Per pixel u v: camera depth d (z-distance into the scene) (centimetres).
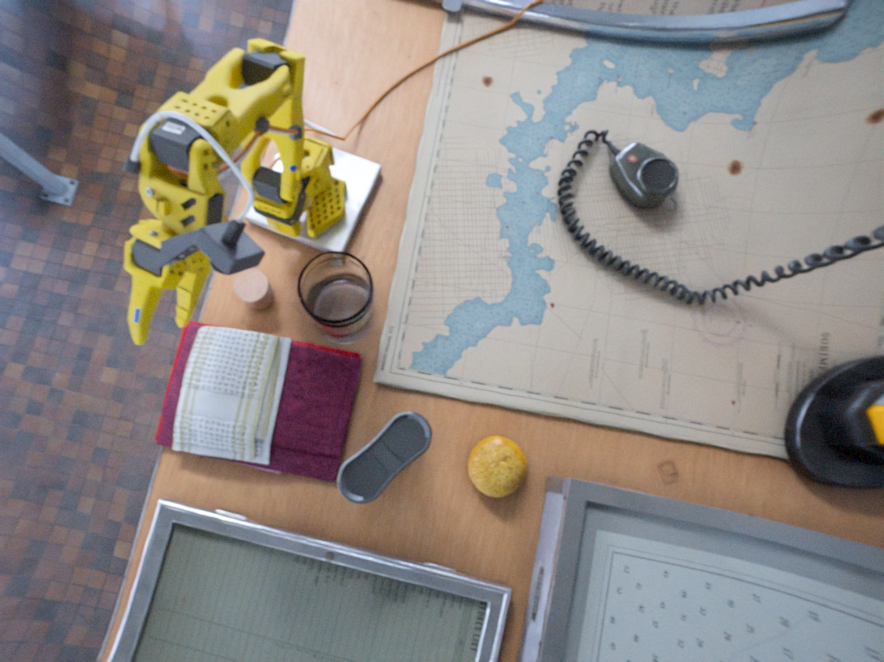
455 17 71.5
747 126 68.3
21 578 153.7
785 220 66.0
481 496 60.4
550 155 67.7
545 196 66.6
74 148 178.3
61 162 177.4
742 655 48.8
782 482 60.7
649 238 65.6
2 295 169.0
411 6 72.1
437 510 60.1
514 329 63.4
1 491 158.0
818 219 66.0
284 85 41.4
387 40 71.2
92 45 184.6
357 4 72.2
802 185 66.8
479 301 64.0
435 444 61.4
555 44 70.8
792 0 70.0
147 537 59.5
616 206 66.4
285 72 41.5
